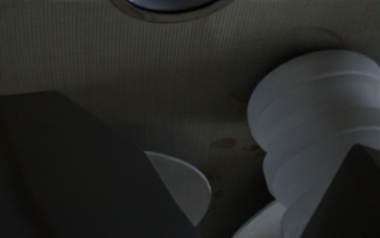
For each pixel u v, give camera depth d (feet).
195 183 1.606
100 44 1.295
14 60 1.283
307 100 1.362
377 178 0.563
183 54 1.359
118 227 0.385
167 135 1.548
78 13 1.227
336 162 1.301
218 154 1.643
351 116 1.318
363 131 1.312
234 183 1.754
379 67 1.431
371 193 0.565
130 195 0.414
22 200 0.389
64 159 0.434
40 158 0.429
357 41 1.430
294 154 1.331
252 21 1.327
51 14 1.217
